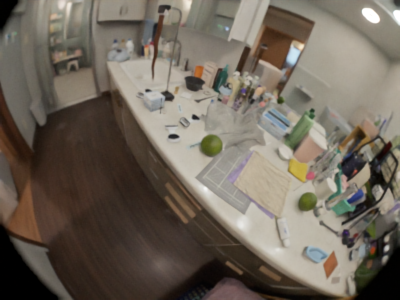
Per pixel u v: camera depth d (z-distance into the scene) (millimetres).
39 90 758
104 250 475
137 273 443
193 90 736
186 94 685
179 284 462
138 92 559
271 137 618
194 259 642
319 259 169
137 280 399
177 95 665
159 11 333
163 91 619
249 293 255
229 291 268
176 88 648
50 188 545
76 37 1597
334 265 137
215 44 776
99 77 1460
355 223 208
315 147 453
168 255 623
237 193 350
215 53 803
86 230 514
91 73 2044
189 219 602
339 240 224
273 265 211
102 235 553
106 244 517
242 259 386
